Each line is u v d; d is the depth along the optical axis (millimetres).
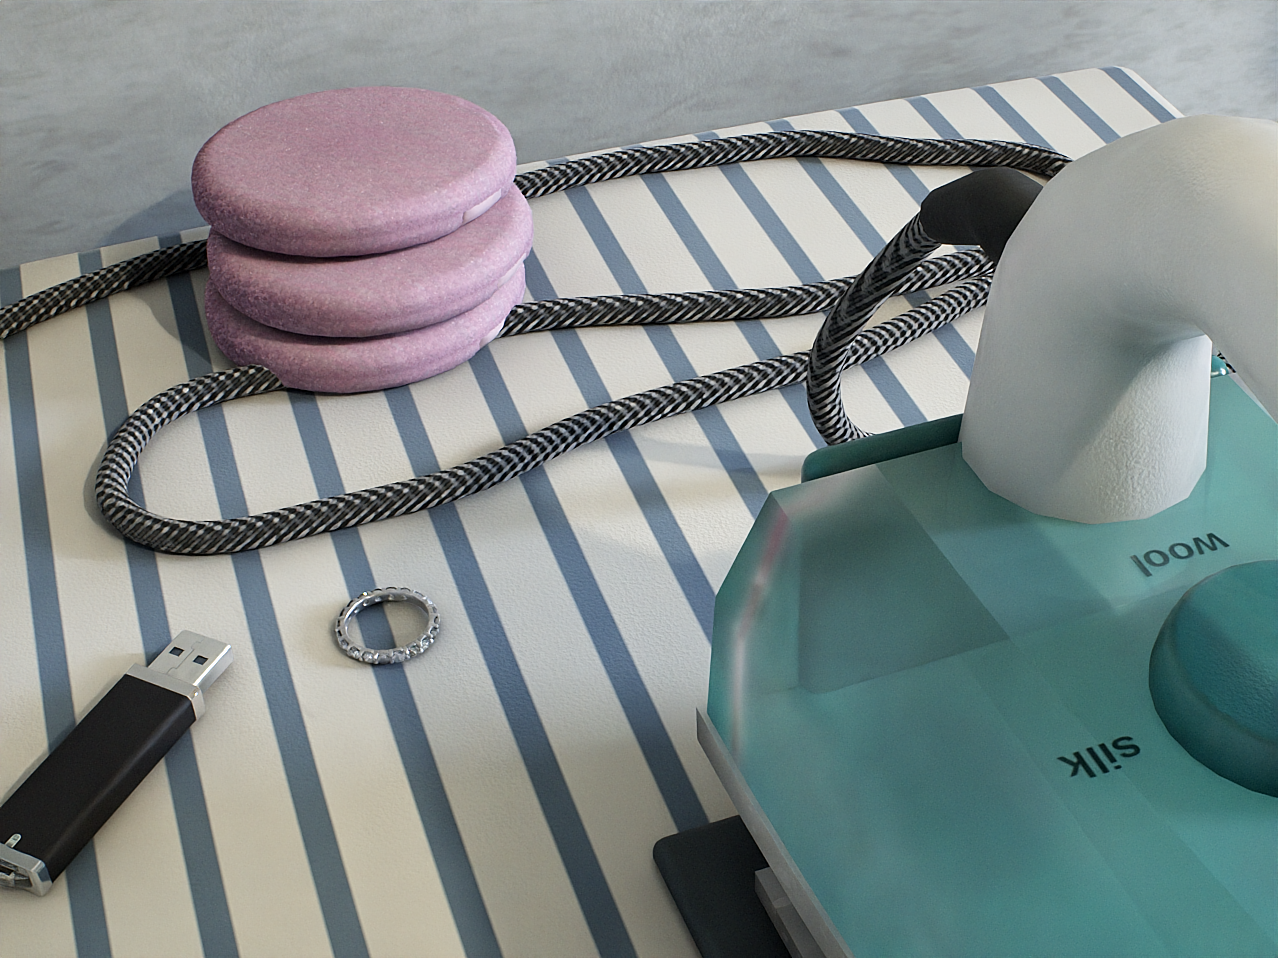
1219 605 266
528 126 575
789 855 312
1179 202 239
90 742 360
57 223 536
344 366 450
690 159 537
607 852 352
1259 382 229
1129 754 255
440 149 466
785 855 312
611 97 579
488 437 446
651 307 477
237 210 444
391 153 463
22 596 402
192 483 432
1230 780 251
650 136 592
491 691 383
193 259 496
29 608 399
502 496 430
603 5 559
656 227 517
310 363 450
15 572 408
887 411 456
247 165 458
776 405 457
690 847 346
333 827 355
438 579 409
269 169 456
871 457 311
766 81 595
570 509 427
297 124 478
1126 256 251
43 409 453
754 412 455
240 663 388
